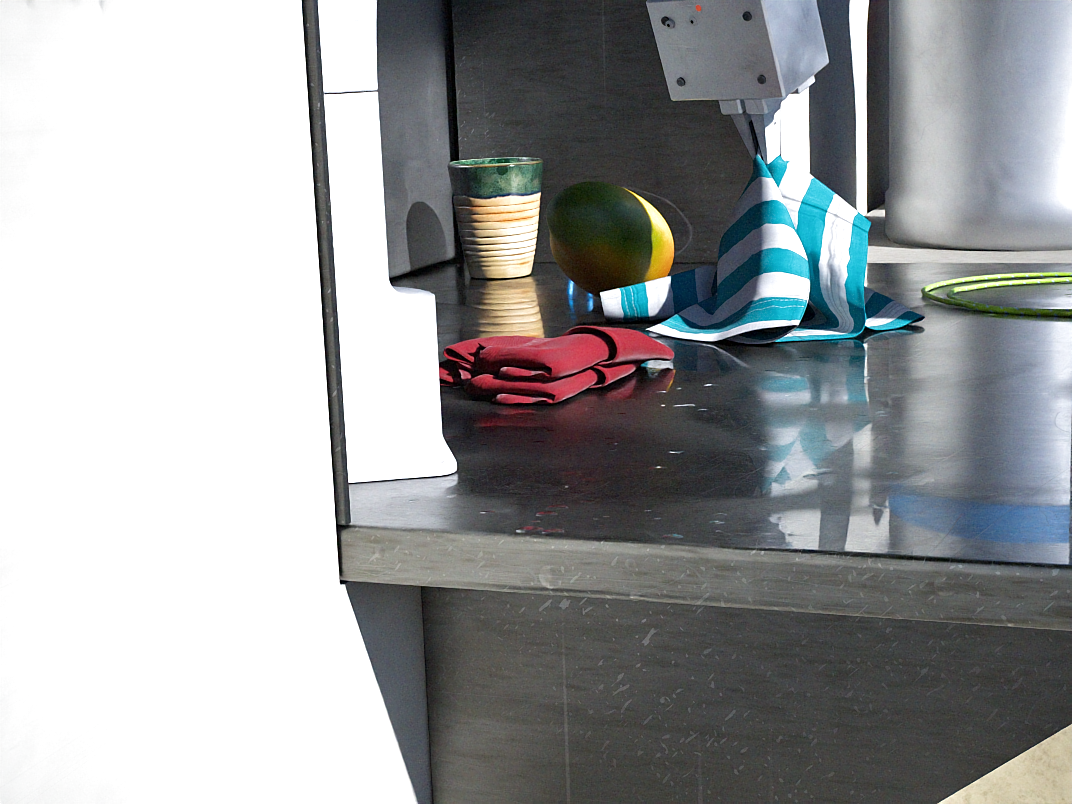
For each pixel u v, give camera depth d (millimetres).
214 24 604
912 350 1062
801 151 1621
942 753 718
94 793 547
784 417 882
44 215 514
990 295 1281
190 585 599
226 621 623
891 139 1650
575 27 1549
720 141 1526
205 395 605
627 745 765
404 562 700
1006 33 1511
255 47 632
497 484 766
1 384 497
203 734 610
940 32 1549
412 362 796
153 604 577
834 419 873
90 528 541
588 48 1549
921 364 1014
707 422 878
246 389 632
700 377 1001
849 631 721
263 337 643
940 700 714
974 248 1560
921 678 715
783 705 737
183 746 597
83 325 534
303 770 684
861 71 1939
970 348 1061
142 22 561
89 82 534
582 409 923
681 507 714
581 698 768
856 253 1135
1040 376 963
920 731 719
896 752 725
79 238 531
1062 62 1505
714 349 1095
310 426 681
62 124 521
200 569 605
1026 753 1591
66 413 527
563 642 766
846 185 1866
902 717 721
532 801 787
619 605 753
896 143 1631
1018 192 1534
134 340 561
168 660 587
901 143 1620
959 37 1536
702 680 747
